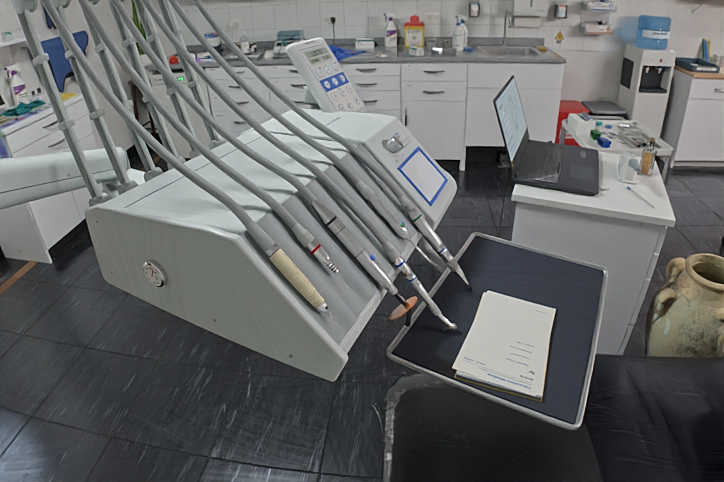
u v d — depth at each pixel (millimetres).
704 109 3075
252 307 523
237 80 769
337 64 1120
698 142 3186
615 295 1400
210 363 1781
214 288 543
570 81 3608
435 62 3118
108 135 705
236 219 573
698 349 1239
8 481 1205
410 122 3322
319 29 3676
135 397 1600
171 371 1734
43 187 650
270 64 3260
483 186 3192
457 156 3390
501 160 3467
